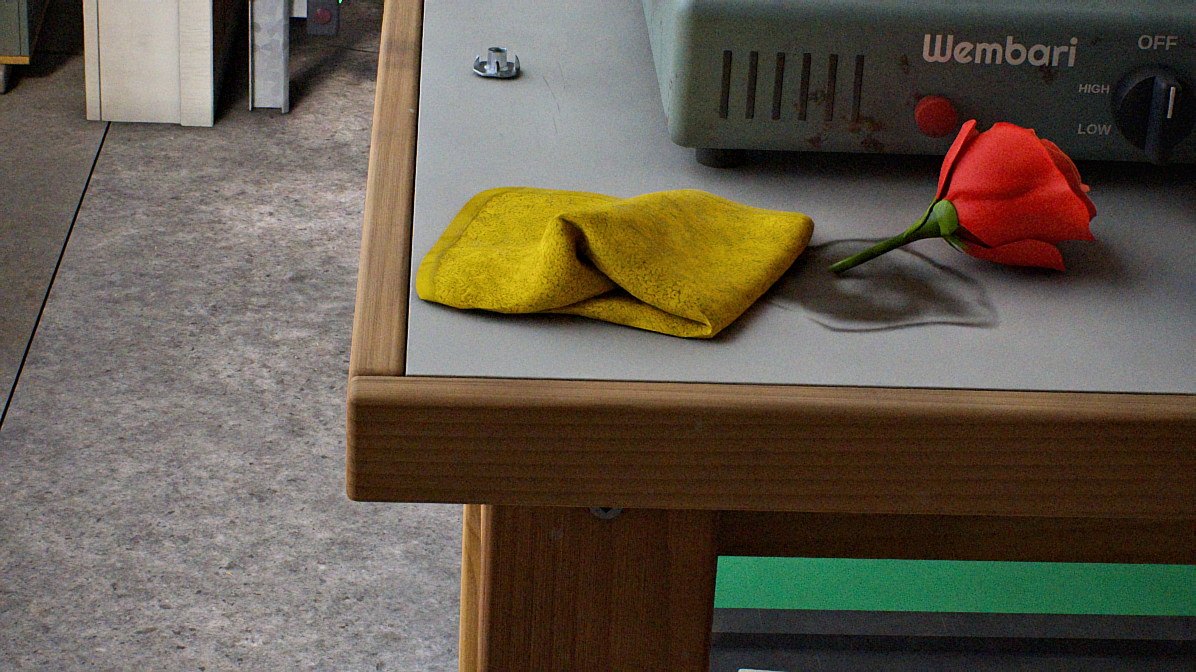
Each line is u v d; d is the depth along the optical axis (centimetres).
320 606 241.5
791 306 98.3
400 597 243.7
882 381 92.7
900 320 97.6
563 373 92.0
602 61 123.3
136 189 333.0
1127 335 97.4
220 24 361.8
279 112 361.4
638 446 90.7
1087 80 108.7
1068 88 108.8
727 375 92.5
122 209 326.6
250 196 332.7
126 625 236.7
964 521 102.7
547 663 100.1
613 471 91.1
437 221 104.2
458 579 247.3
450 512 259.2
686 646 100.1
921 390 92.0
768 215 103.8
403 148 111.3
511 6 130.4
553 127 114.8
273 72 359.8
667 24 110.9
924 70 108.1
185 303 301.7
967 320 97.9
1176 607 202.1
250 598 242.2
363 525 255.9
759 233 102.2
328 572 247.3
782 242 101.4
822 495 91.9
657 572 98.6
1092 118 109.4
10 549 248.1
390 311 96.0
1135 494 92.4
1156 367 94.9
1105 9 108.4
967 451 91.4
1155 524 103.1
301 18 399.9
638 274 95.0
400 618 240.3
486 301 95.7
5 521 253.0
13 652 231.6
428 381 90.7
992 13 107.6
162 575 245.2
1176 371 94.7
